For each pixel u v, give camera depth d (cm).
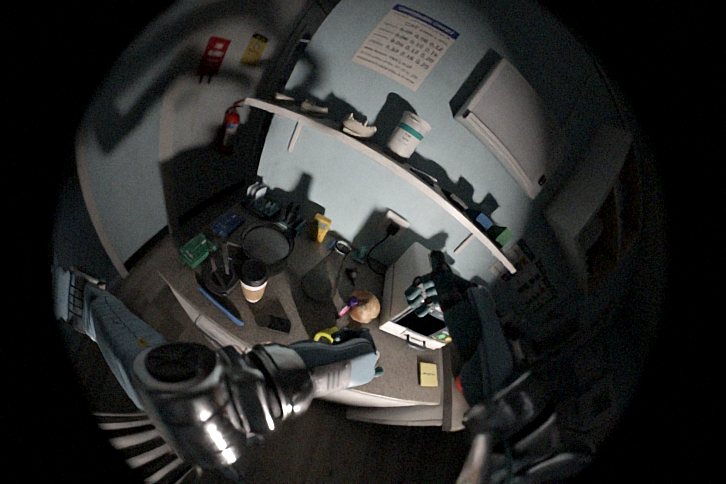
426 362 48.9
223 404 5.2
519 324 82.7
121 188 33.0
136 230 58.2
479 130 31.0
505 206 47.3
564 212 31.8
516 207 46.1
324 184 57.2
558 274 54.9
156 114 33.1
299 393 8.8
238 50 49.3
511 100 23.2
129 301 48.2
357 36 24.9
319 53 29.5
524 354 49.3
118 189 30.7
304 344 13.1
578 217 25.7
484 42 16.6
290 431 67.8
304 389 9.2
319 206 62.6
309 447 64.2
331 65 32.2
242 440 5.2
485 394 6.3
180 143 68.0
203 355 6.6
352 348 14.5
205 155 101.6
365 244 68.9
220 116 88.8
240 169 164.8
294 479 41.6
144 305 57.5
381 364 42.2
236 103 86.9
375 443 80.6
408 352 48.8
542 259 53.7
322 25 22.1
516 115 25.3
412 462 72.3
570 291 57.9
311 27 74.4
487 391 6.3
